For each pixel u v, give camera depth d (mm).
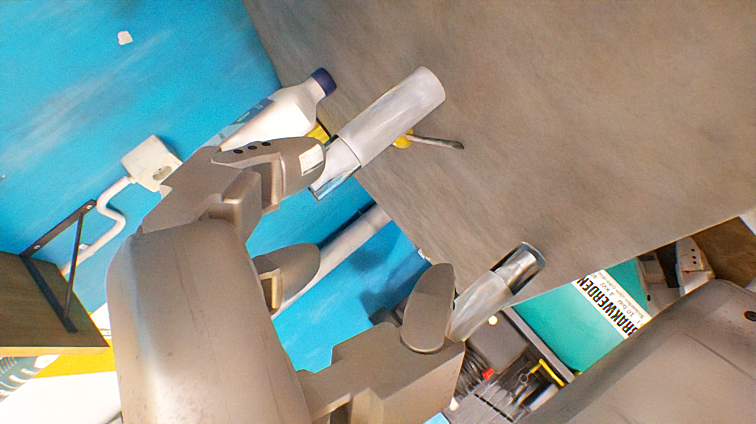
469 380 1775
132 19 707
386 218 2178
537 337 1700
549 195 375
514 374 1941
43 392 1462
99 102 781
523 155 365
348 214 2191
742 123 193
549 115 300
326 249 2147
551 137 316
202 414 105
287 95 608
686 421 269
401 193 823
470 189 517
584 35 230
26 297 849
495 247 588
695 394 276
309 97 652
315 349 2171
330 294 2226
